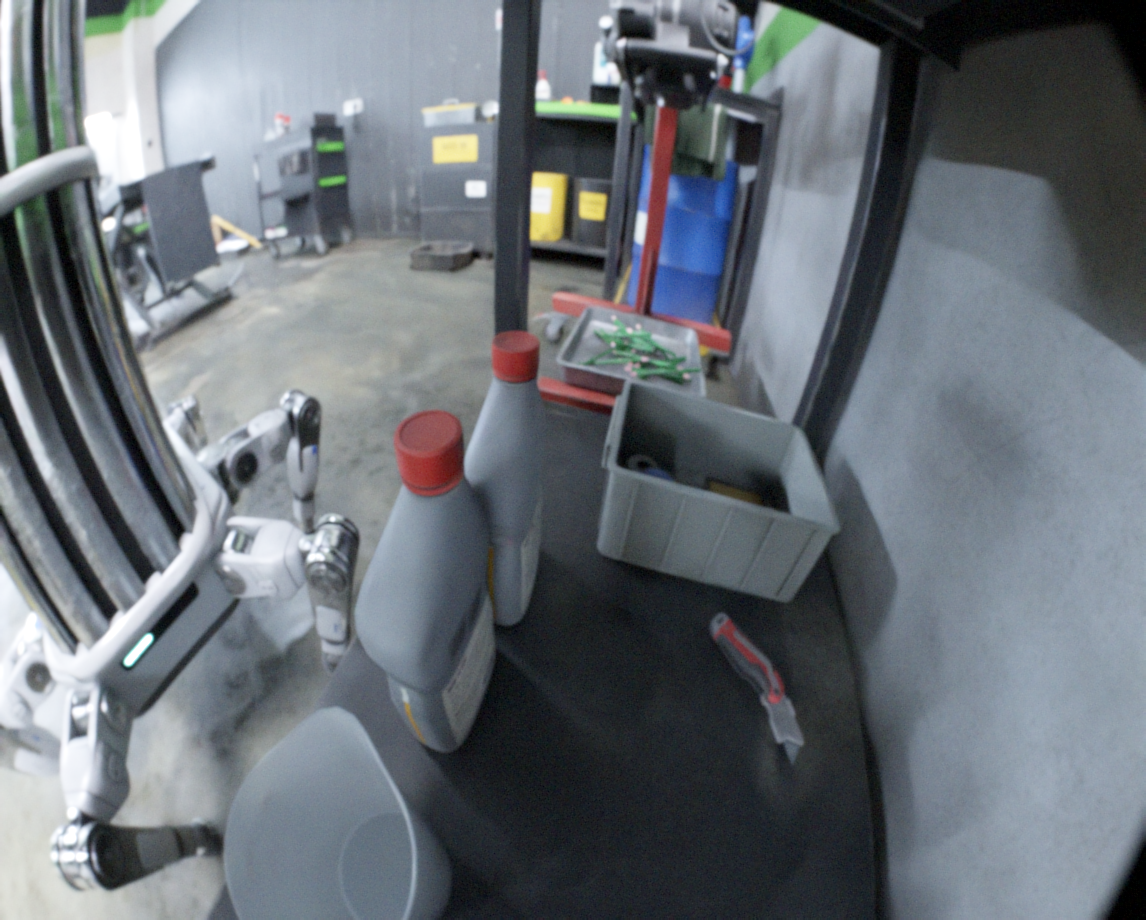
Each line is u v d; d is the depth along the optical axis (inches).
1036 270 5.39
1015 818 3.25
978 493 8.66
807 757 11.12
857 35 10.62
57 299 5.06
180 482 10.97
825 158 23.55
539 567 17.79
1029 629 5.16
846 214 20.67
